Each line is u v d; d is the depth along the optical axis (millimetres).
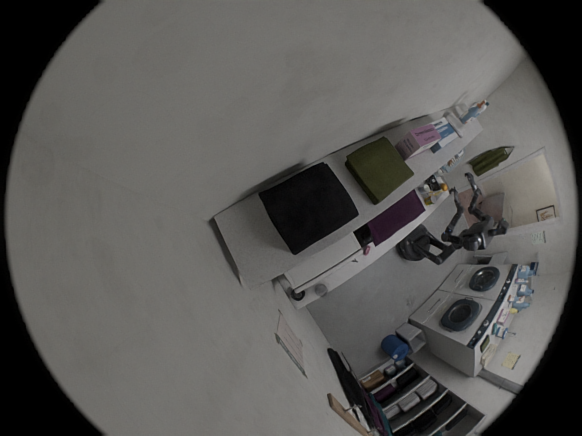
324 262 918
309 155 499
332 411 383
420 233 1948
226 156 306
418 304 1997
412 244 1922
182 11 53
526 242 873
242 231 516
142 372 79
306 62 184
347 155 529
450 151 591
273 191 457
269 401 214
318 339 1313
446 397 572
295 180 463
